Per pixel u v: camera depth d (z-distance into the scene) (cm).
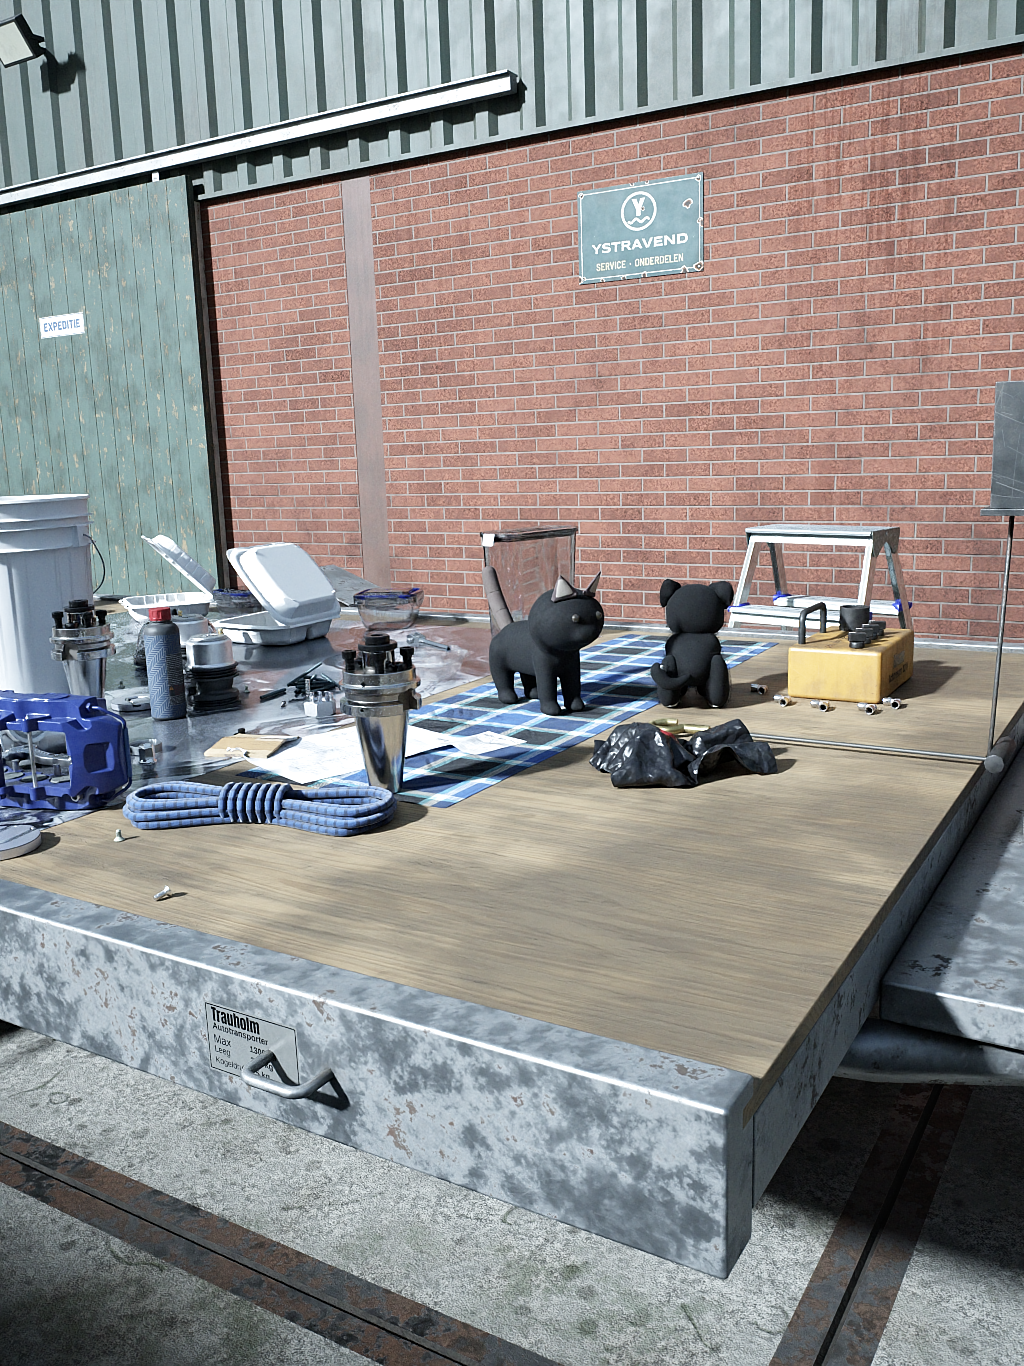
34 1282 132.8
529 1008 86.4
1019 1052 101.6
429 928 101.5
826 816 127.7
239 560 253.5
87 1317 127.0
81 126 656.7
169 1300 129.3
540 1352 120.1
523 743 163.4
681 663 179.1
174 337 640.4
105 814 137.3
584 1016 84.9
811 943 95.8
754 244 476.2
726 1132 70.5
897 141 440.7
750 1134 74.3
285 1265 134.5
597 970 92.2
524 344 540.0
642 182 495.5
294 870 116.8
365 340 586.6
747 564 337.5
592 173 506.9
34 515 198.9
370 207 570.2
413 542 594.3
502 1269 132.7
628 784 139.8
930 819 125.5
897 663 187.8
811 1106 86.9
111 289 658.9
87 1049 103.4
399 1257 135.2
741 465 496.7
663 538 521.9
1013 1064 101.1
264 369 624.3
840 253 459.3
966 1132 155.5
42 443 714.6
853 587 481.6
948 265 439.6
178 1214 144.2
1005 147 422.1
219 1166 153.8
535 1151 78.5
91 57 647.1
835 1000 90.7
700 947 95.8
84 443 694.6
